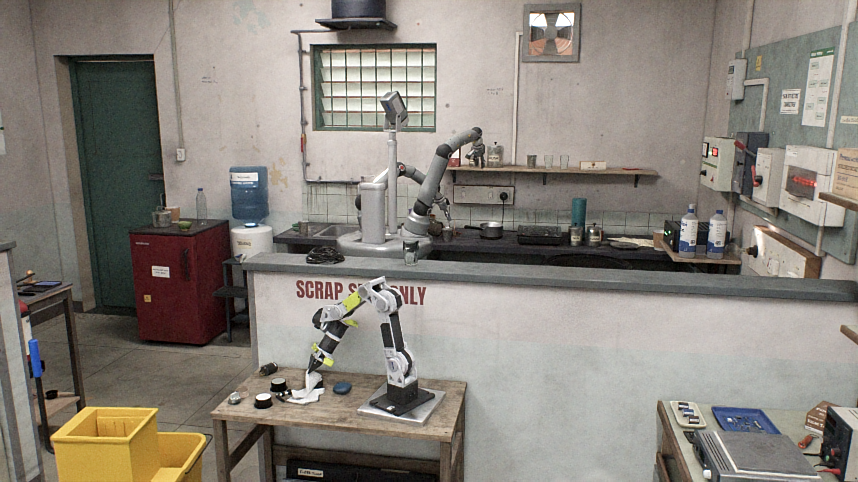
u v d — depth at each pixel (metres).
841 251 2.101
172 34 4.536
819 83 2.322
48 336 4.673
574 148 4.225
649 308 2.046
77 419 2.211
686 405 1.977
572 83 4.139
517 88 4.207
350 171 4.534
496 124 4.282
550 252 3.839
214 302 4.585
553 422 2.190
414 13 4.221
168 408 3.589
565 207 4.319
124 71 4.869
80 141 5.043
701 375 2.063
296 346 2.303
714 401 2.074
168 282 4.361
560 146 4.239
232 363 4.214
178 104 4.643
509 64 4.183
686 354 2.057
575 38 4.063
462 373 2.210
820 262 2.290
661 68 4.024
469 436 2.258
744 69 3.175
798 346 1.989
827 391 2.002
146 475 2.225
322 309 2.147
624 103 4.109
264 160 4.631
